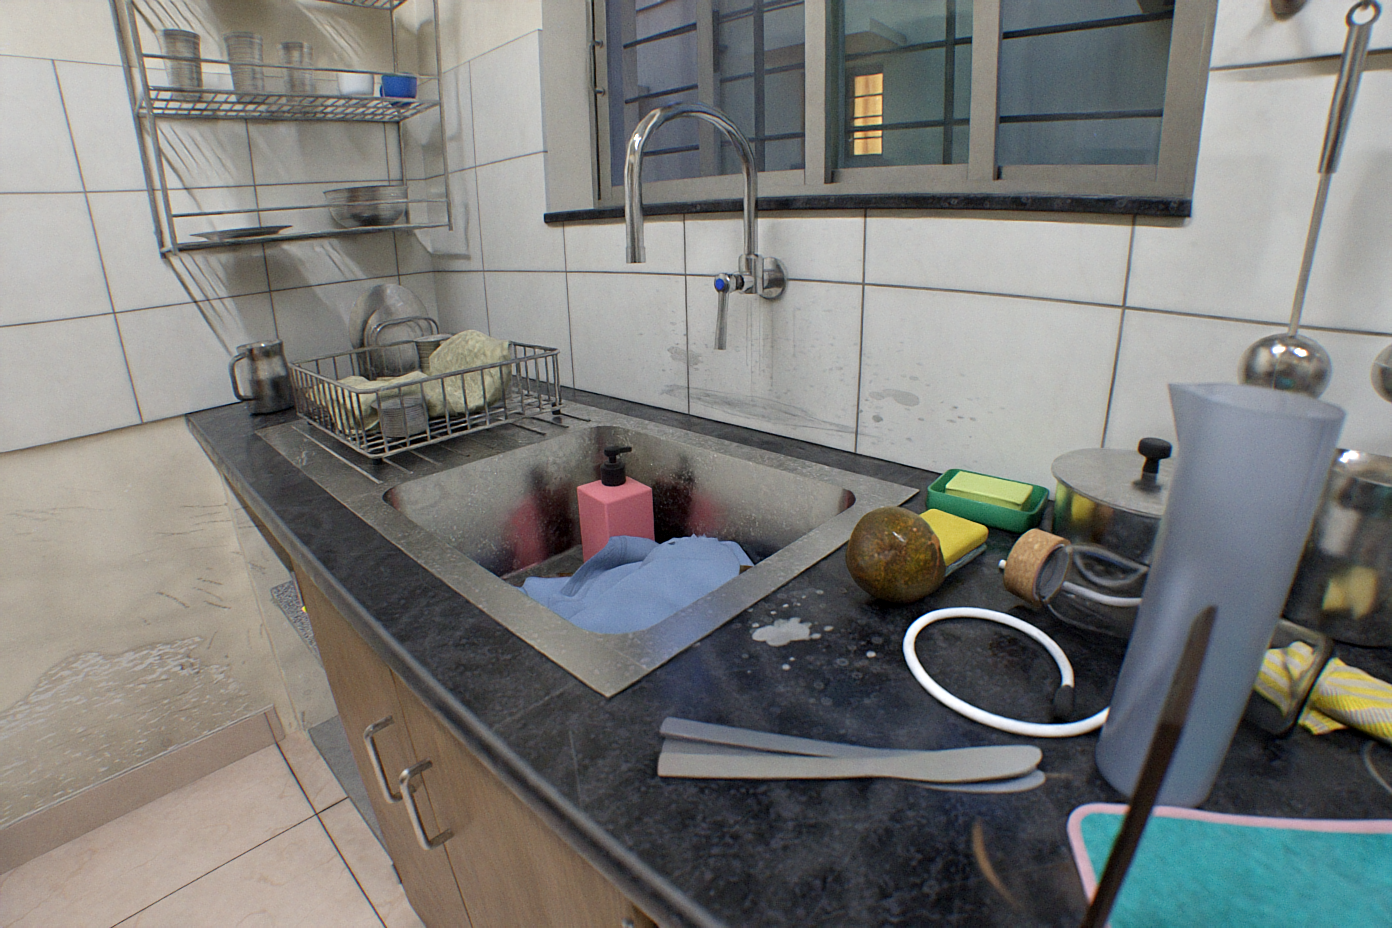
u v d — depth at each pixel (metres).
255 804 1.261
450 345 1.055
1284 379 0.448
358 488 0.772
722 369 0.982
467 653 0.465
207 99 1.083
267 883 1.084
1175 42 0.611
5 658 1.023
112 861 1.100
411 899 0.985
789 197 0.814
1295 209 0.477
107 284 1.035
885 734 0.379
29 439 0.992
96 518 1.100
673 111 0.676
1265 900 0.250
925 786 0.336
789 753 0.363
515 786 0.363
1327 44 0.435
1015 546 0.486
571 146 1.174
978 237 0.678
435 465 0.846
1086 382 0.640
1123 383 0.615
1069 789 0.325
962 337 0.722
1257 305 0.515
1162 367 0.585
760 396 0.947
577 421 1.025
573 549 1.002
